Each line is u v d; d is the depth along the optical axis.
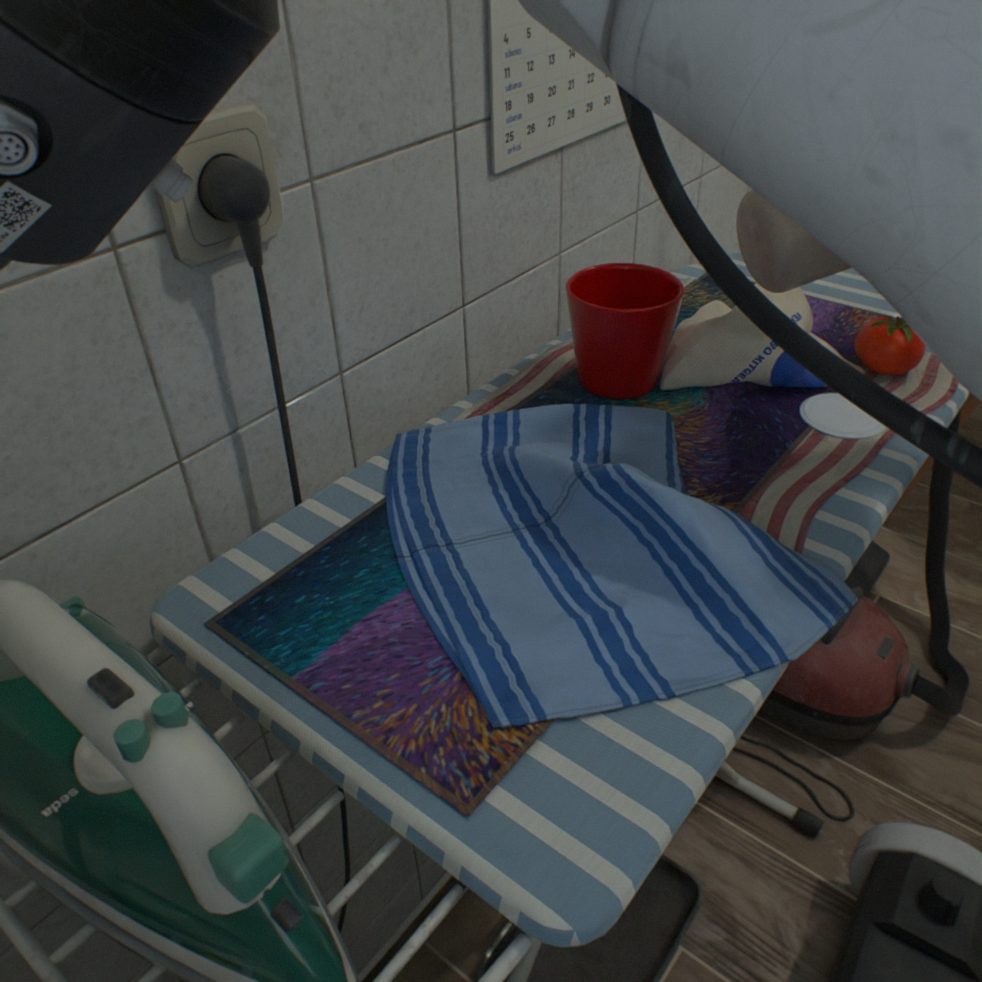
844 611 0.532
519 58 0.697
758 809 1.358
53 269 0.469
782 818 1.344
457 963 1.183
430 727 0.460
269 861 0.323
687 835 1.325
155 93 0.155
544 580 0.547
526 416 0.684
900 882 1.045
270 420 0.634
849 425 0.680
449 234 0.716
